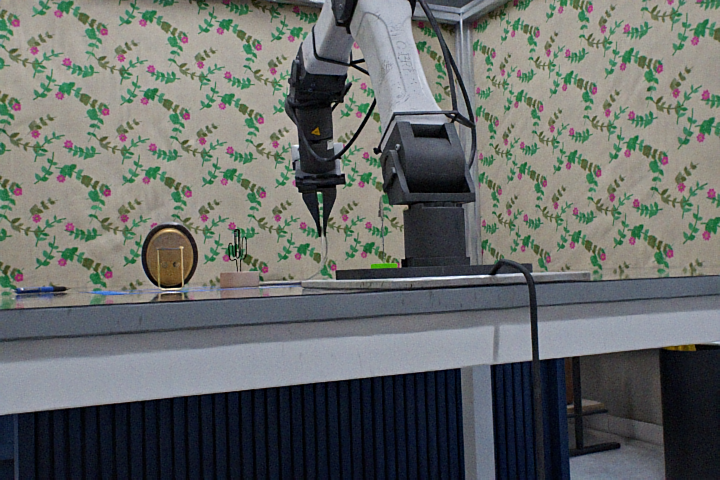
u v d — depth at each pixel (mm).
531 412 2068
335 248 1569
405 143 750
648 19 1241
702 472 2448
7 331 481
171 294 747
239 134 1495
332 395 1812
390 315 601
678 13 1186
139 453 1609
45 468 1527
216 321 539
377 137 1626
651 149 1239
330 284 734
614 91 1313
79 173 1362
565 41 1427
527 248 1540
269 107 1525
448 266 723
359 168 1604
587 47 1373
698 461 2453
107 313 508
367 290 623
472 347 642
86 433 1565
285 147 1535
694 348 2580
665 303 741
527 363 2072
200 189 1455
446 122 788
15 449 1783
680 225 1187
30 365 495
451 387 1960
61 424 1545
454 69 928
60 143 1351
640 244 1263
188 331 540
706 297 765
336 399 1816
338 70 1105
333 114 1585
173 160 1436
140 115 1415
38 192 1331
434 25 850
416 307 610
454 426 1957
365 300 591
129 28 1416
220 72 1486
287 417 1759
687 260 1175
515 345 661
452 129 779
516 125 1568
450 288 626
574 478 2655
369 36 859
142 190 1408
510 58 1584
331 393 1811
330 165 1193
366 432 1846
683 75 1178
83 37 1379
